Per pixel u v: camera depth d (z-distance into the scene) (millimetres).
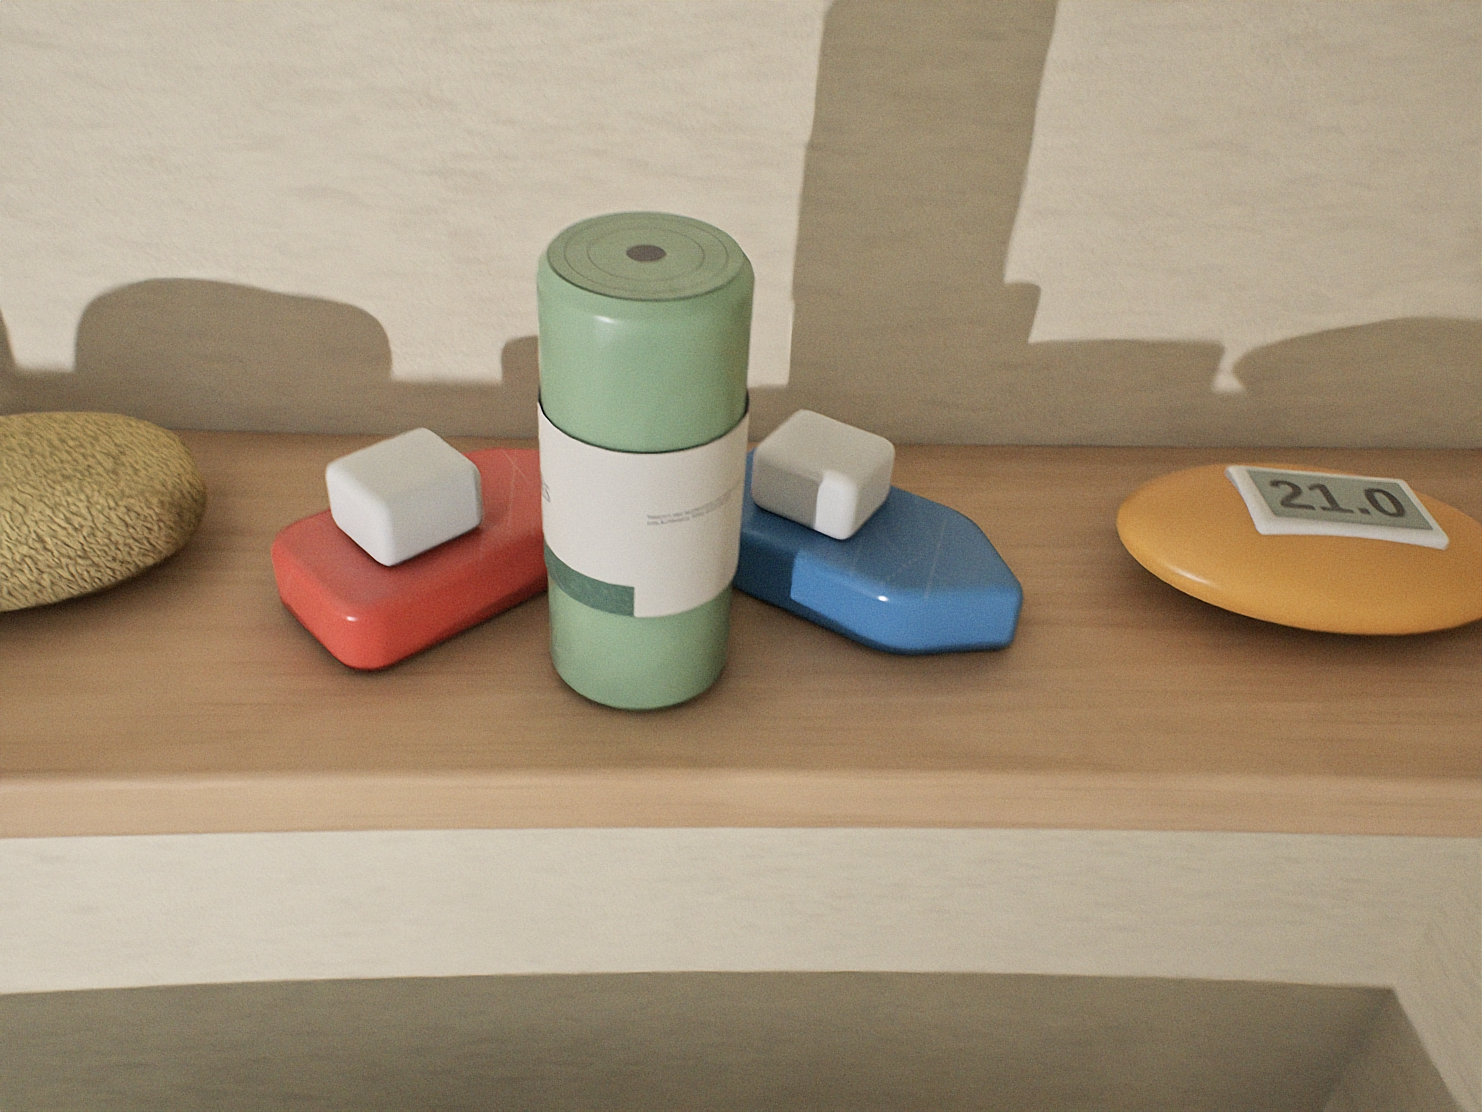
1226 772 321
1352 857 560
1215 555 344
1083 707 335
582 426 277
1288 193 381
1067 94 360
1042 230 384
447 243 379
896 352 406
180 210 371
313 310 390
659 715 326
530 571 349
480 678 333
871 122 362
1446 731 335
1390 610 342
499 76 351
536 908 562
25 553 327
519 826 319
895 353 406
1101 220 383
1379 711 339
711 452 282
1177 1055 646
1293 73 360
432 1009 602
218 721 319
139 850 529
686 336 262
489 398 410
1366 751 328
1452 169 379
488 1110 653
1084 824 327
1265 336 408
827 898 566
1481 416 429
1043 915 578
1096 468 417
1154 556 350
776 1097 657
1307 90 363
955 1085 656
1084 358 410
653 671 316
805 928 578
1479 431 433
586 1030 617
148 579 357
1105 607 365
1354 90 364
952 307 397
